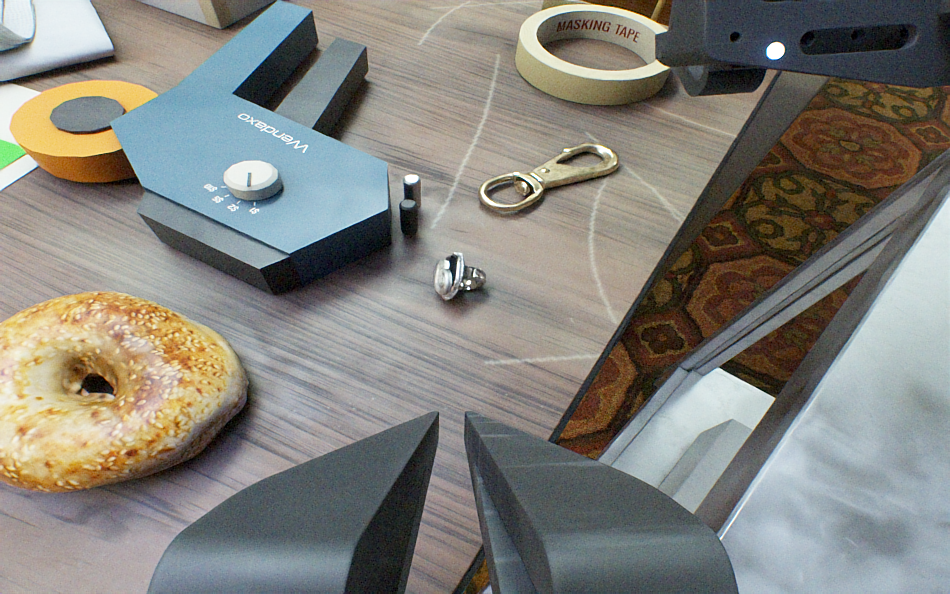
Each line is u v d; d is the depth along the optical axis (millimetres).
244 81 314
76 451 191
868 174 1419
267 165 259
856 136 1502
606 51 406
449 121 350
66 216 287
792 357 1097
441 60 385
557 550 65
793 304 662
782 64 145
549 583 64
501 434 115
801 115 1536
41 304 228
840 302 1182
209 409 210
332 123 326
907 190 481
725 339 790
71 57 343
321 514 73
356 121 344
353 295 273
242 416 235
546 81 365
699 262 1214
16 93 334
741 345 780
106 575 200
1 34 321
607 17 397
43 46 340
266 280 253
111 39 371
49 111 291
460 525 218
